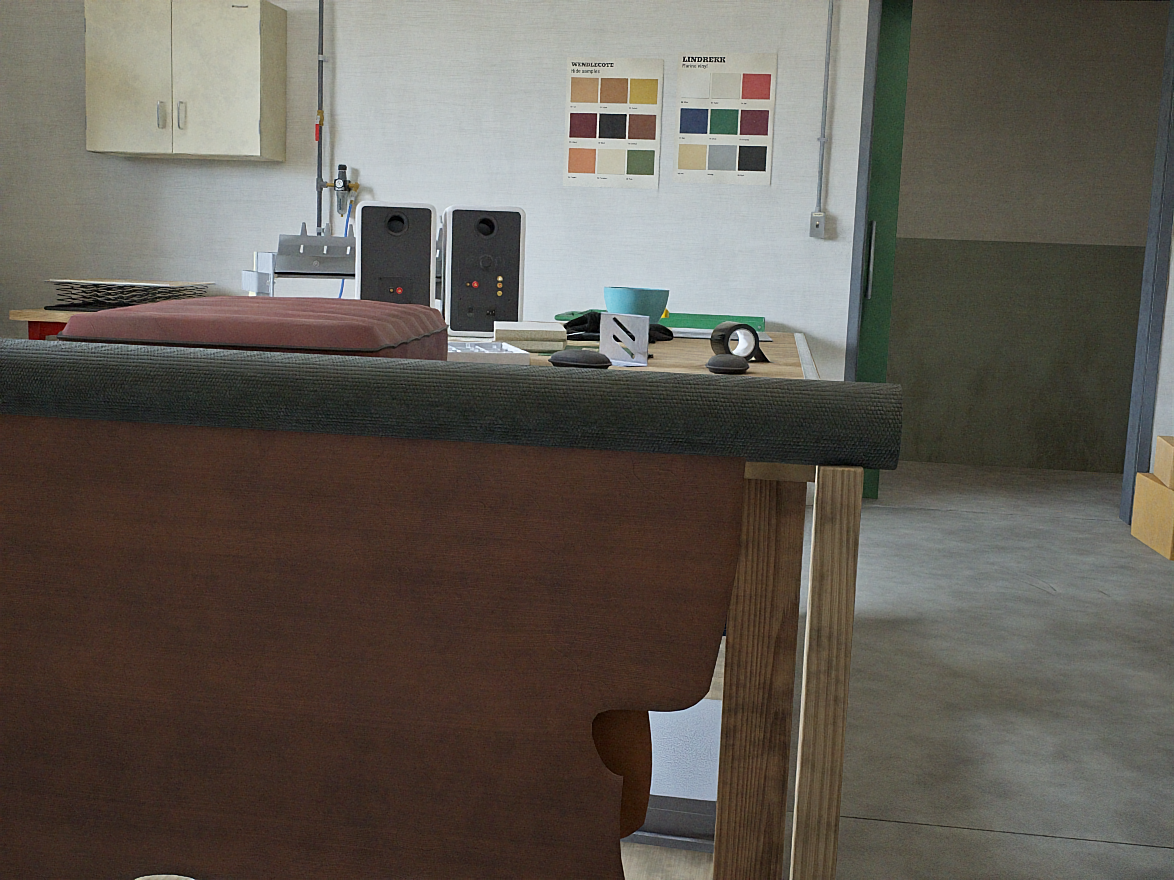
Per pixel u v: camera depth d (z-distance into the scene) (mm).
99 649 1320
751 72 5527
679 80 5574
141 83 5615
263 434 1264
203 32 5545
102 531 1302
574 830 1272
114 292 5488
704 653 1230
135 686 1319
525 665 1255
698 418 1182
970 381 6984
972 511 5733
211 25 5536
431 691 1275
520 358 2451
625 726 1288
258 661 1297
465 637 1261
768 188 5586
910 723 3092
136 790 1335
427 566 1258
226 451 1270
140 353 1271
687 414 1183
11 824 1365
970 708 3211
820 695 1205
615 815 1263
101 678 1324
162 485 1284
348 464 1253
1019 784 2755
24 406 1285
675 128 5604
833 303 5613
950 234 6895
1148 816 2618
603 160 5667
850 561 1184
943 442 7049
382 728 1289
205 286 5884
